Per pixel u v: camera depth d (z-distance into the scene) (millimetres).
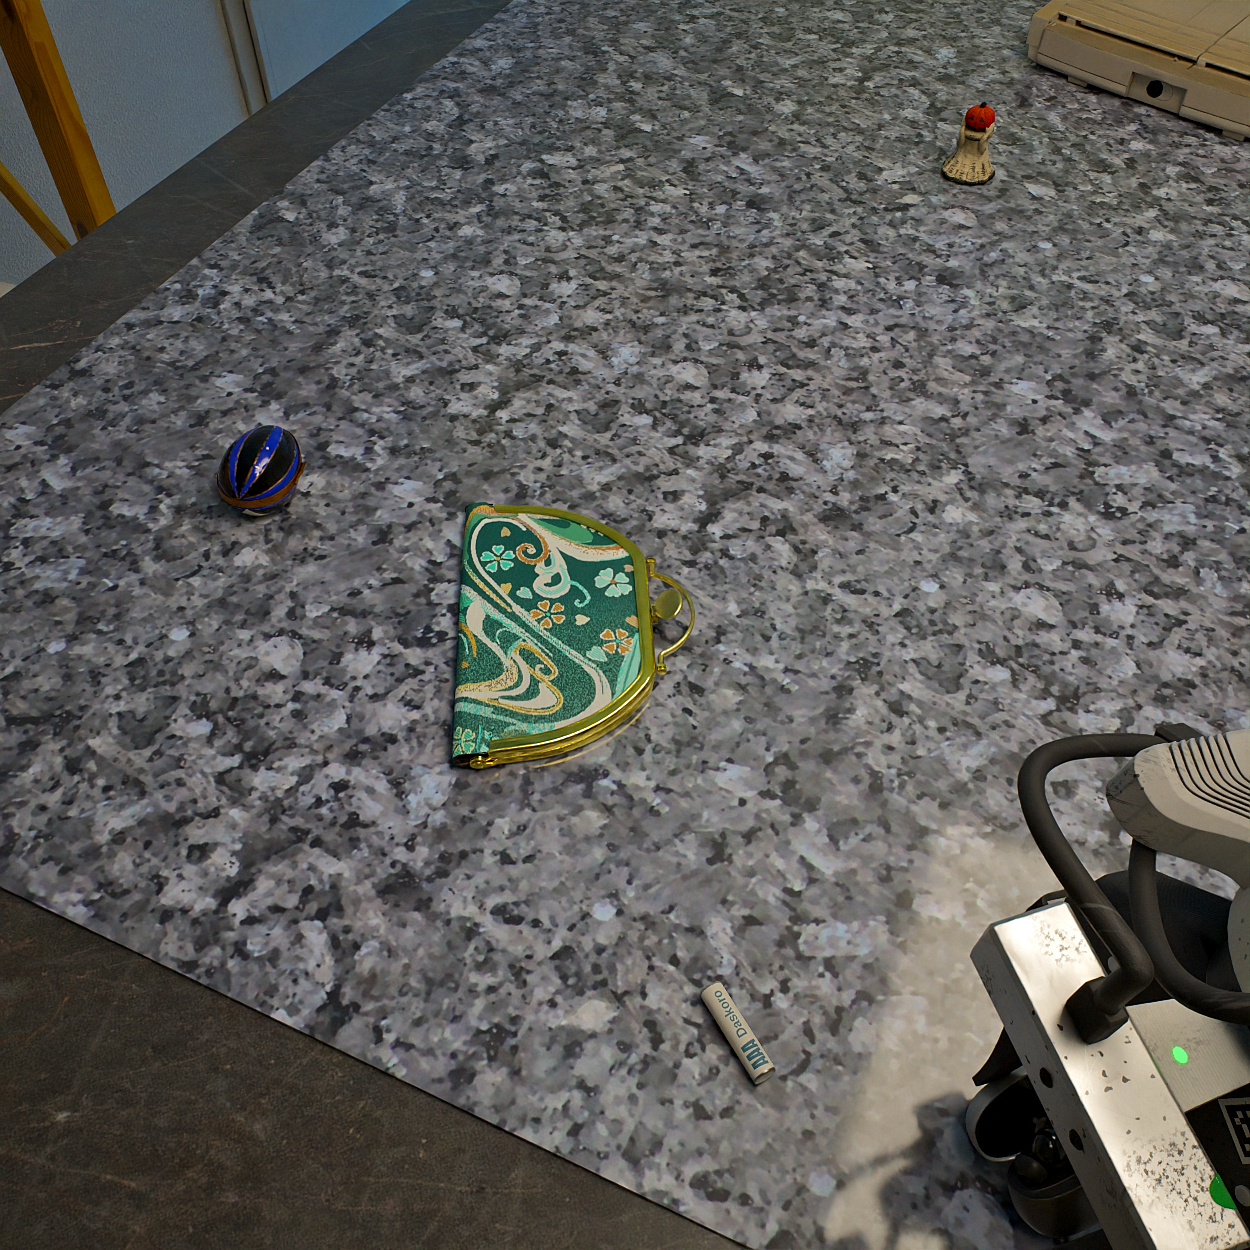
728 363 805
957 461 739
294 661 634
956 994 512
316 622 652
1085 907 284
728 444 750
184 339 825
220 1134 477
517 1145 473
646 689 608
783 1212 454
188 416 769
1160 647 639
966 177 956
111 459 742
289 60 1851
